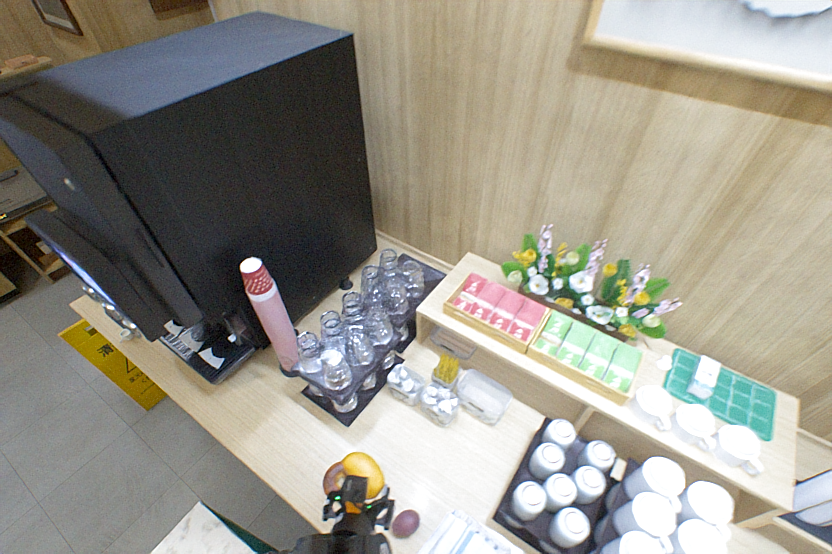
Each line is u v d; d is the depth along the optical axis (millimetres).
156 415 2124
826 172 798
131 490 1874
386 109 1346
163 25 2474
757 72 746
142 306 935
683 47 793
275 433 1203
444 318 1258
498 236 1414
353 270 1560
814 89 720
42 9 2369
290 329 1204
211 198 922
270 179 1039
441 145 1309
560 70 962
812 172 810
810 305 967
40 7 2368
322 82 1043
